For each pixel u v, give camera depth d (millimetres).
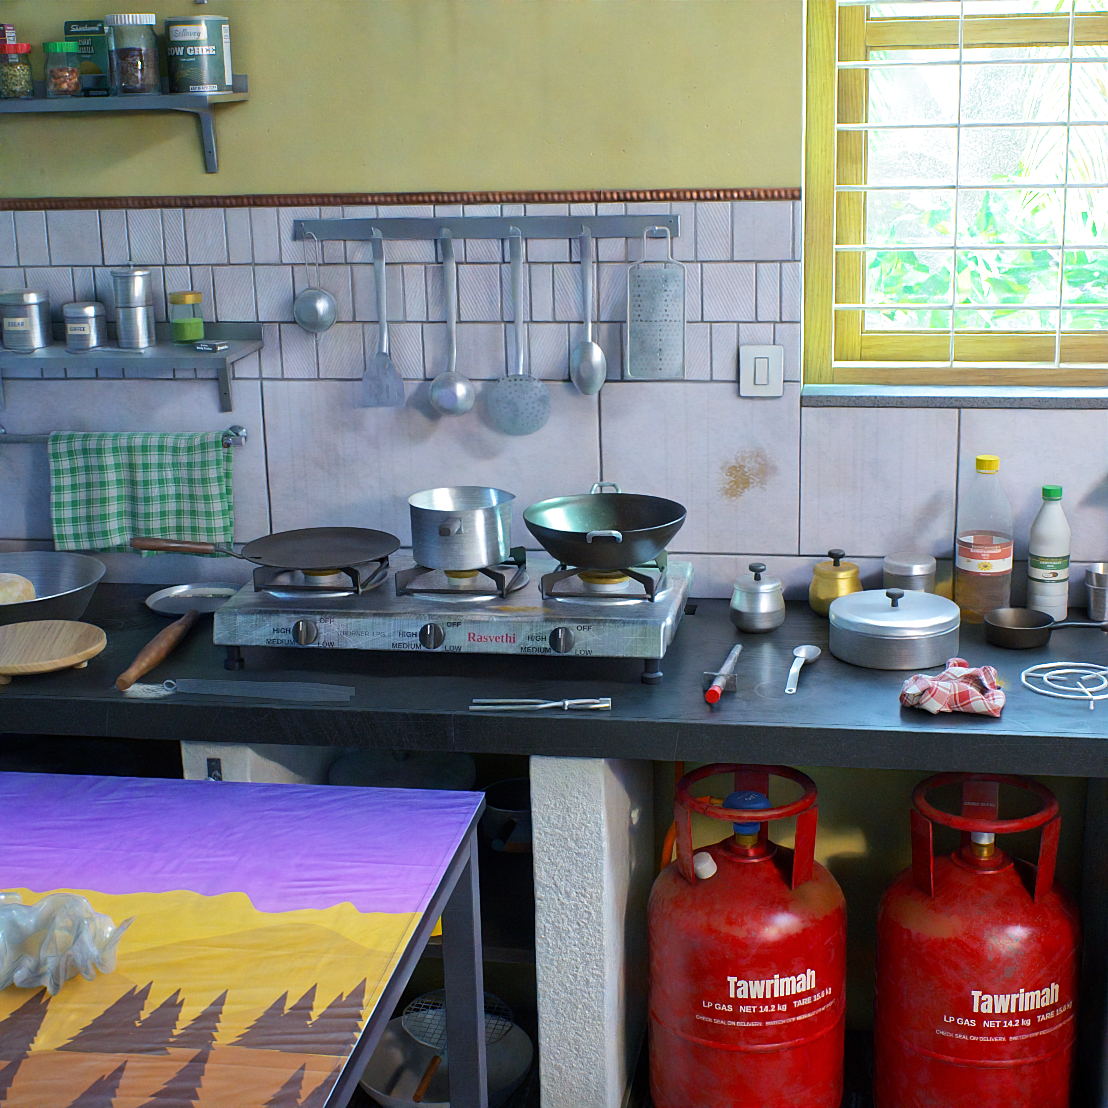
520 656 2899
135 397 3263
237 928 1928
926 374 3116
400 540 3248
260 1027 1728
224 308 3192
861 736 2554
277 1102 1601
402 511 3233
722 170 2992
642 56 2966
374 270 3100
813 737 2566
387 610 2832
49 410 3298
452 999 2297
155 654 2868
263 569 2945
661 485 3140
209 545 2933
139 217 3175
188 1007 1767
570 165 3032
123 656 2949
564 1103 2824
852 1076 3201
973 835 2786
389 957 1857
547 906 2741
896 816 3233
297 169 3112
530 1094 3172
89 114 3150
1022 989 2691
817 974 2786
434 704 2693
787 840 3280
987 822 2677
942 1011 2722
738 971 2750
